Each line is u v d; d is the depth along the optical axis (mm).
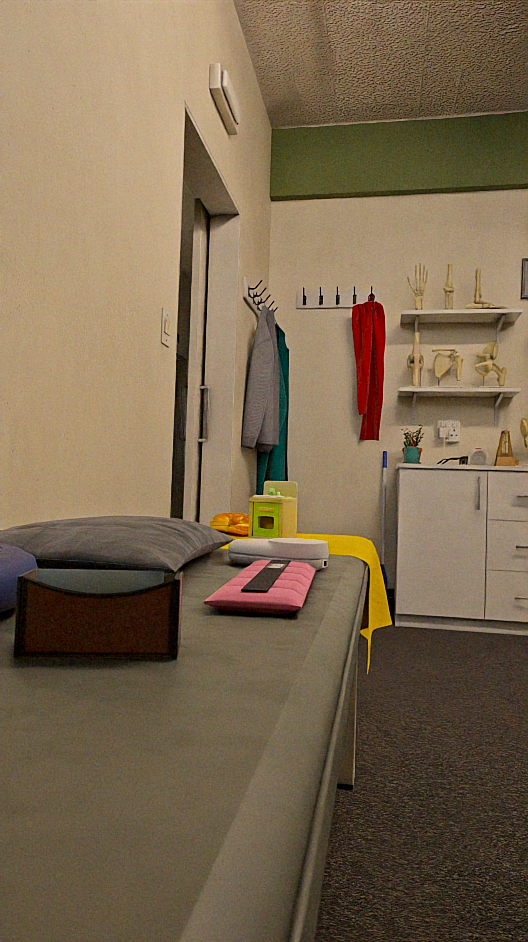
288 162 3866
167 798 245
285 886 213
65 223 1449
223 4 2728
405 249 3790
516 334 3664
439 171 3707
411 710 2075
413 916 1079
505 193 3701
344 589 778
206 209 3159
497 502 3251
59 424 1446
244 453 3385
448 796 1502
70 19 1451
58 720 320
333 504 3812
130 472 1860
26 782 254
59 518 1458
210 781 260
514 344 3664
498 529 3246
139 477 1930
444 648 2907
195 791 251
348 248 3850
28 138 1295
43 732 305
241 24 3033
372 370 3758
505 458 3498
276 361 3386
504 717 2043
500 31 3030
